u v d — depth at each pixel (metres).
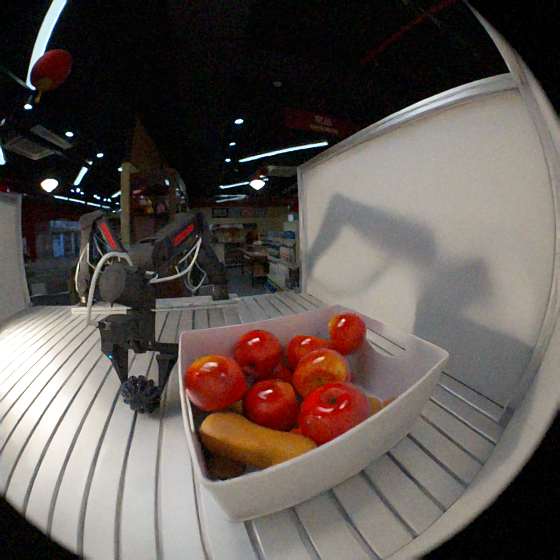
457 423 0.158
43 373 0.304
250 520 0.113
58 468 0.101
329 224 0.789
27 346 0.385
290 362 0.307
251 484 0.089
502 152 0.135
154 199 2.520
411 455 0.151
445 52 0.602
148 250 0.356
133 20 0.691
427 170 0.338
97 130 2.532
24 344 0.388
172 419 0.285
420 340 0.226
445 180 0.296
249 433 0.157
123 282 0.278
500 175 0.158
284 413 0.199
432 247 0.361
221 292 0.865
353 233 0.652
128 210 1.673
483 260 0.231
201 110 1.874
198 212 0.562
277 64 1.177
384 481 0.127
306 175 0.921
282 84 2.089
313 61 1.092
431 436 0.165
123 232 1.685
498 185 0.170
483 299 0.229
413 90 1.553
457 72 0.768
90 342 0.508
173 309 0.815
